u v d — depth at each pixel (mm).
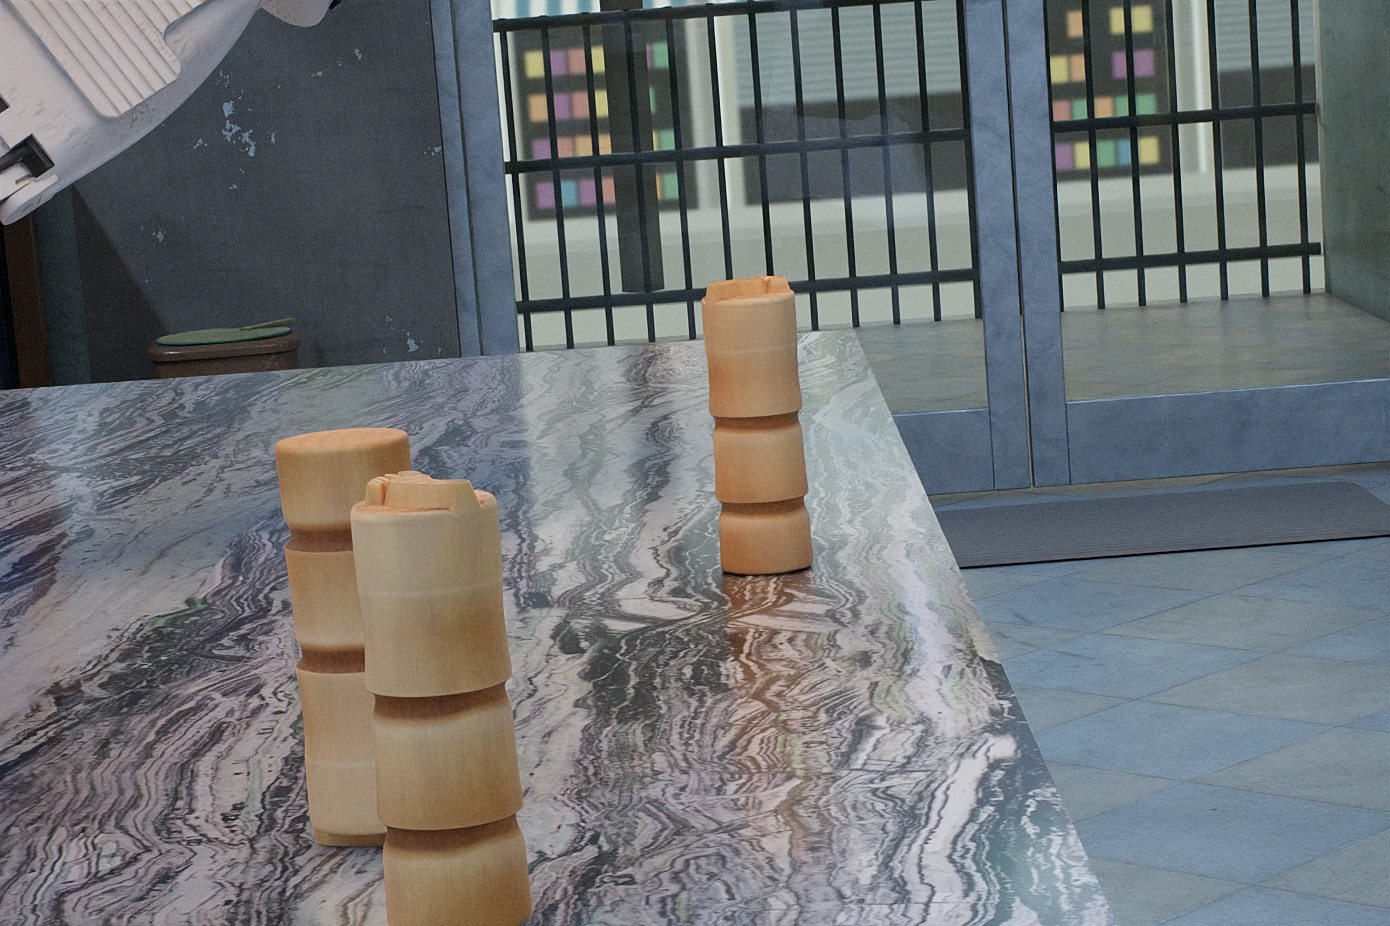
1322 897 3307
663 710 720
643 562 905
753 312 861
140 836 643
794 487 871
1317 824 3578
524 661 783
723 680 746
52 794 684
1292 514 5442
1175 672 4368
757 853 598
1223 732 4020
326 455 603
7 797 684
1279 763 3851
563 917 566
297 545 611
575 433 1176
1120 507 5634
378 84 5725
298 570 611
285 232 5761
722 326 864
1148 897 3349
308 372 1433
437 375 1387
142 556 977
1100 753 3959
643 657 778
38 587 936
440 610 547
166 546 992
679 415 1204
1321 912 3257
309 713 616
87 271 5768
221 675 793
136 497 1097
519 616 840
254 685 779
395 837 559
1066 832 597
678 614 827
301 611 613
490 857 555
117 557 978
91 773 700
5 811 672
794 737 686
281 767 693
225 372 5464
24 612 898
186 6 923
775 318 863
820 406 1200
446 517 545
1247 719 4078
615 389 1295
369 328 5787
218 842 634
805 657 765
